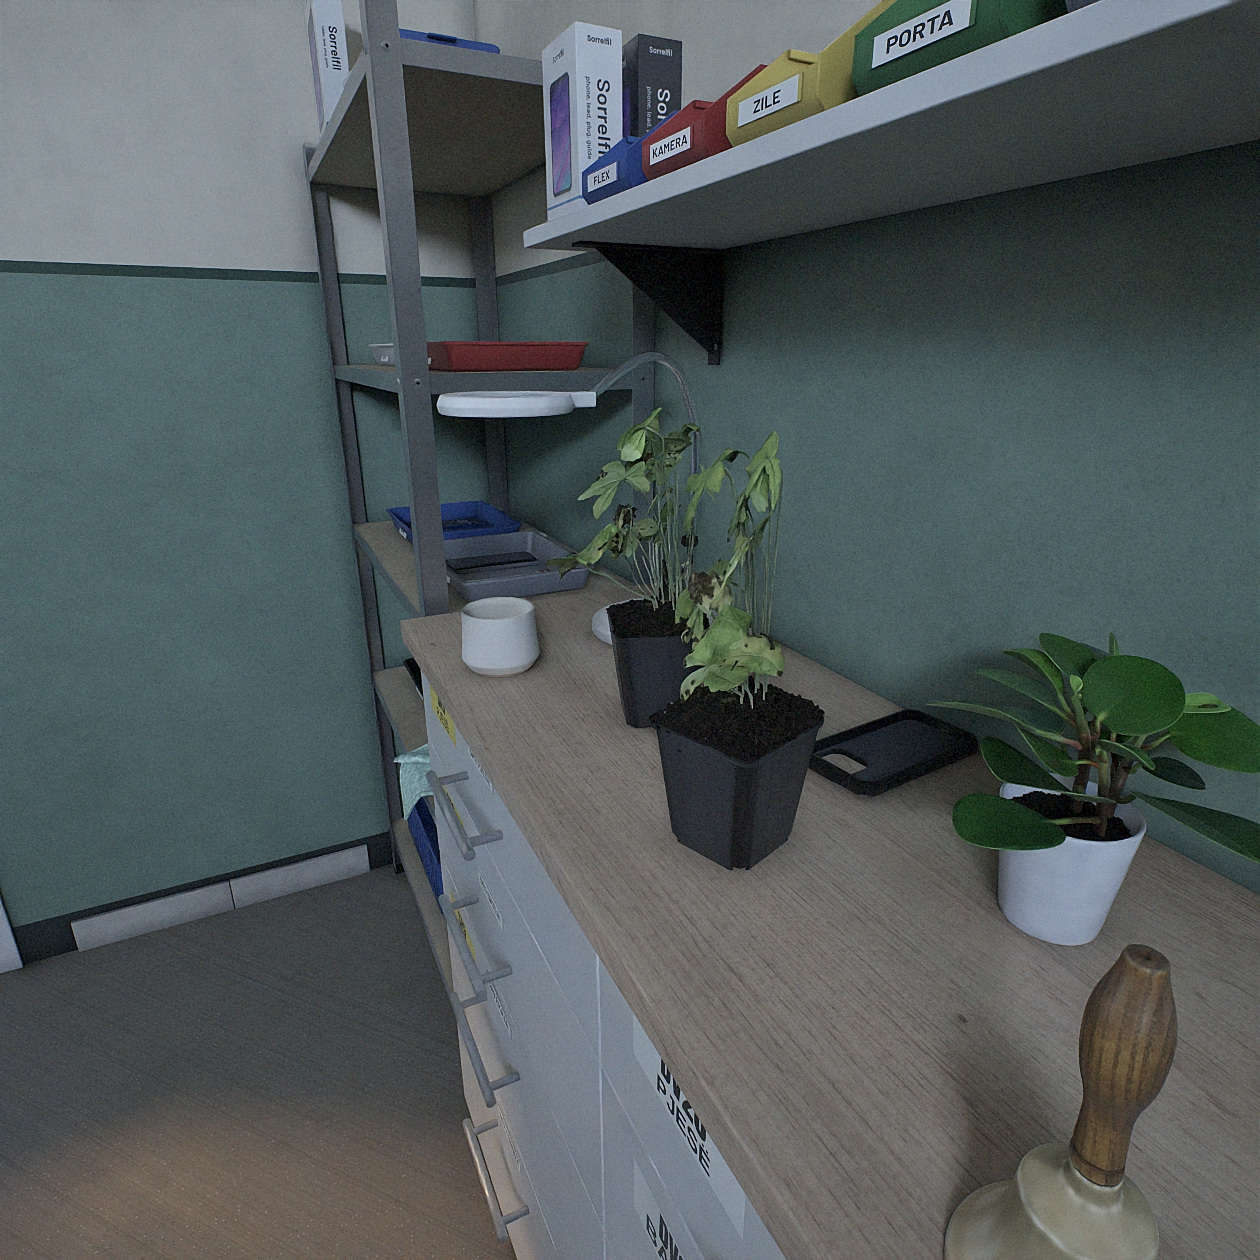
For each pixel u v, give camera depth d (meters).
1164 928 0.479
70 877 1.716
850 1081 0.379
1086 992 0.432
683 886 0.518
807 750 0.534
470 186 1.551
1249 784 0.507
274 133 1.484
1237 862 0.521
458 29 1.569
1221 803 0.524
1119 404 0.544
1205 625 0.516
